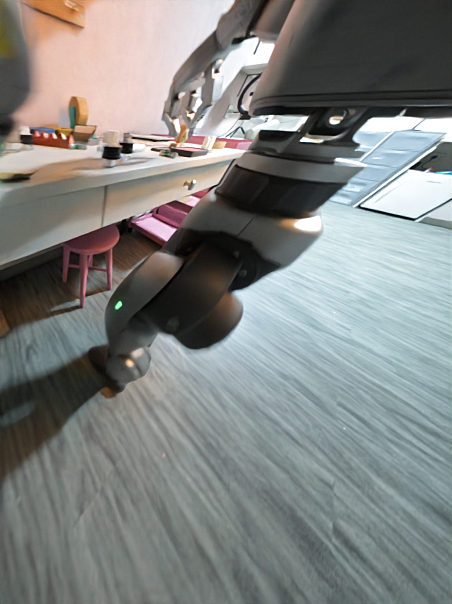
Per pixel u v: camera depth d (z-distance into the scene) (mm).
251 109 123
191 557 376
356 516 425
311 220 137
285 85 98
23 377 623
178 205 995
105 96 712
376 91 81
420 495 454
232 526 407
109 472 462
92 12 531
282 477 468
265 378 654
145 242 1370
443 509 439
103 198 317
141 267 176
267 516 420
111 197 330
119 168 285
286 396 612
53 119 644
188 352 717
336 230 1691
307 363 703
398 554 389
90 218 329
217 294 140
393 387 648
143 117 901
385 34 72
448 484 471
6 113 84
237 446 510
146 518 411
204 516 416
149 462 479
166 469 470
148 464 476
